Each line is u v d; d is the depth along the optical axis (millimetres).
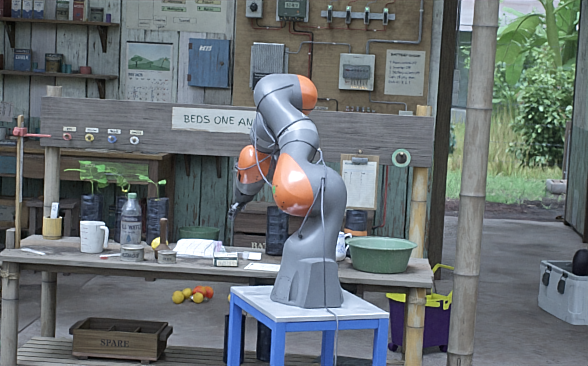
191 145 4707
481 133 4769
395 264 4299
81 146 4740
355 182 4634
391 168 7520
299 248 3778
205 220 7642
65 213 7074
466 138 4799
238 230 7124
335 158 4671
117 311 6234
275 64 7373
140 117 4710
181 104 4693
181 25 7518
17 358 4485
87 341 4501
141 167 7008
